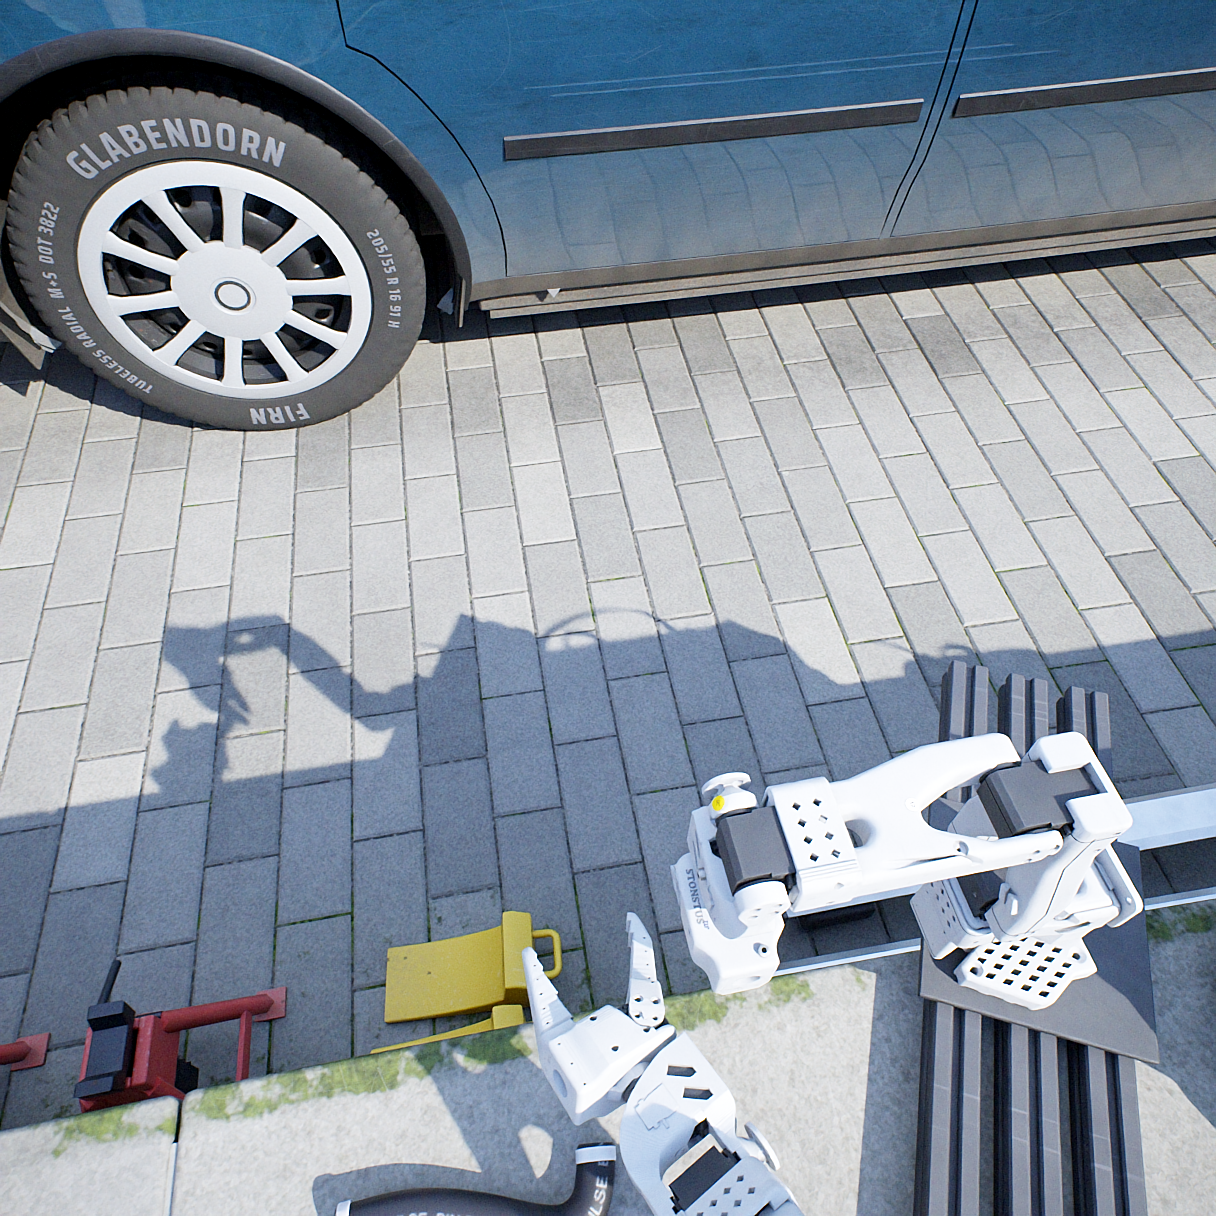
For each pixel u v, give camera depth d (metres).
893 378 1.872
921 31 1.352
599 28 1.271
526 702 1.413
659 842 1.278
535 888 1.239
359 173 1.405
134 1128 0.594
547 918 1.215
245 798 1.318
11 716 1.398
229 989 1.163
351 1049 1.125
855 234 1.669
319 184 1.392
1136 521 1.638
